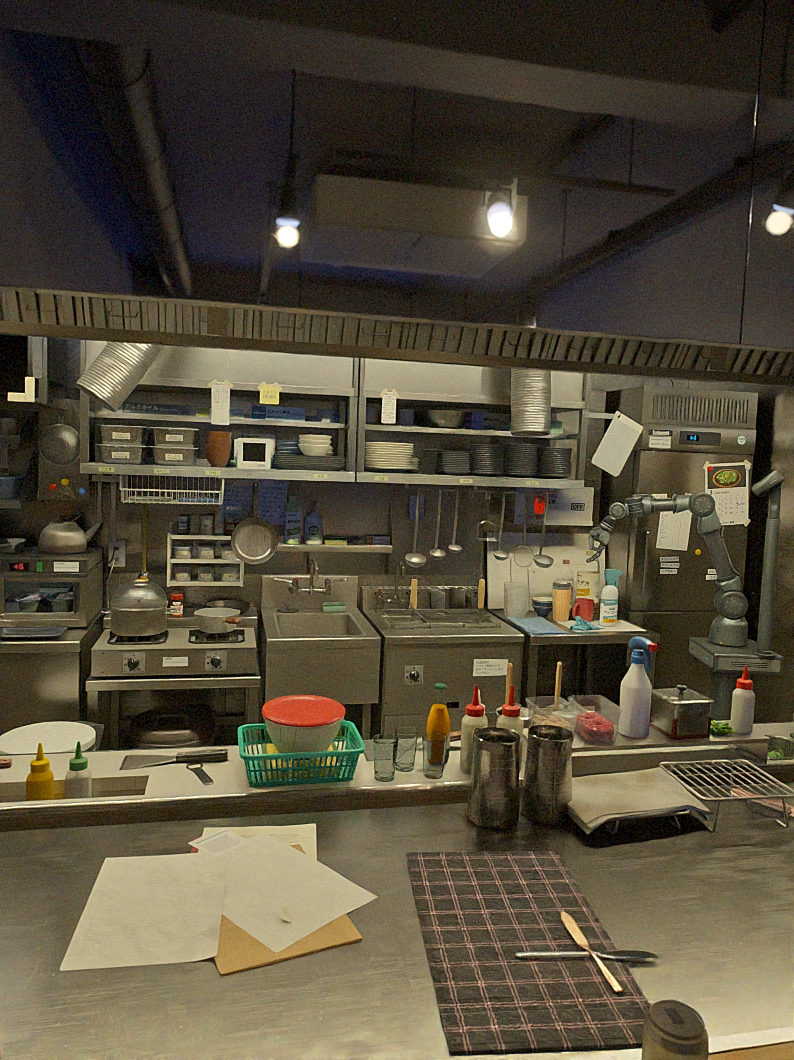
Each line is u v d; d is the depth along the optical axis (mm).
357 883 1293
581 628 3352
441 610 3618
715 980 1083
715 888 1321
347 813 1545
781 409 3653
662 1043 807
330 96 688
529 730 1587
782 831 1540
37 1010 975
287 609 3524
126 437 3096
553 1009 1007
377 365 3264
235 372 3164
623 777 1650
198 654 2943
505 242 734
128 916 1176
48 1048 914
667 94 756
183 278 675
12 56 631
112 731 3454
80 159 649
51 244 650
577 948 1135
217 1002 1001
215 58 665
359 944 1132
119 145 655
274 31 673
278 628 3175
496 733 1582
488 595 3771
